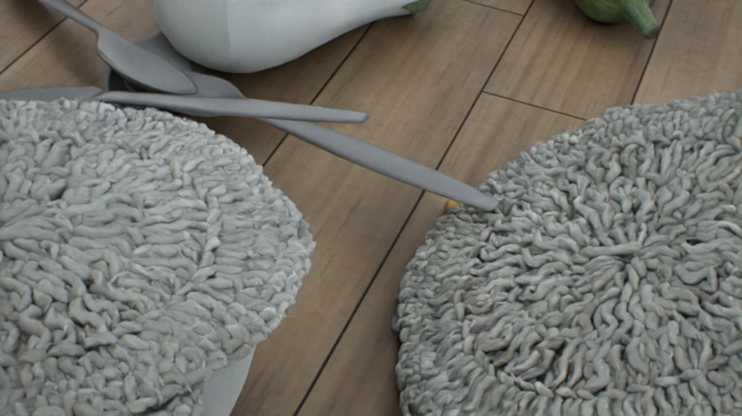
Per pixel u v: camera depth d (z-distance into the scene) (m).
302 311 0.450
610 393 0.360
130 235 0.341
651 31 0.592
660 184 0.426
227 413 0.367
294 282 0.327
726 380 0.346
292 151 0.525
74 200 0.352
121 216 0.350
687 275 0.381
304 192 0.504
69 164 0.371
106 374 0.285
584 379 0.373
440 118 0.553
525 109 0.565
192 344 0.300
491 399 0.381
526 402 0.373
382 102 0.560
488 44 0.606
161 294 0.314
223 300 0.320
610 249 0.406
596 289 0.397
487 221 0.453
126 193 0.360
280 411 0.412
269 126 0.538
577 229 0.422
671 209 0.409
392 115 0.552
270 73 0.571
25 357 0.287
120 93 0.498
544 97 0.574
